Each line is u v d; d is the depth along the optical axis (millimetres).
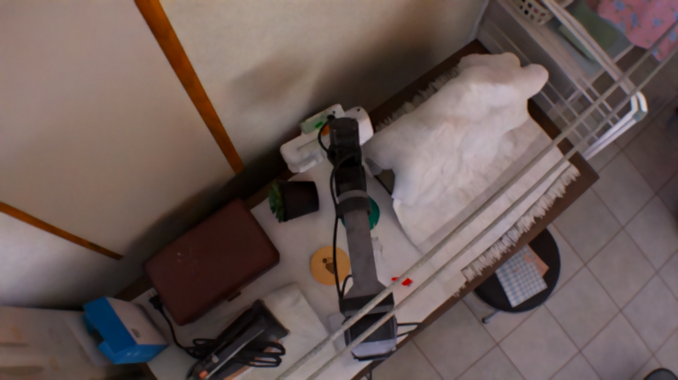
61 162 836
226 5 854
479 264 1339
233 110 1177
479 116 1217
